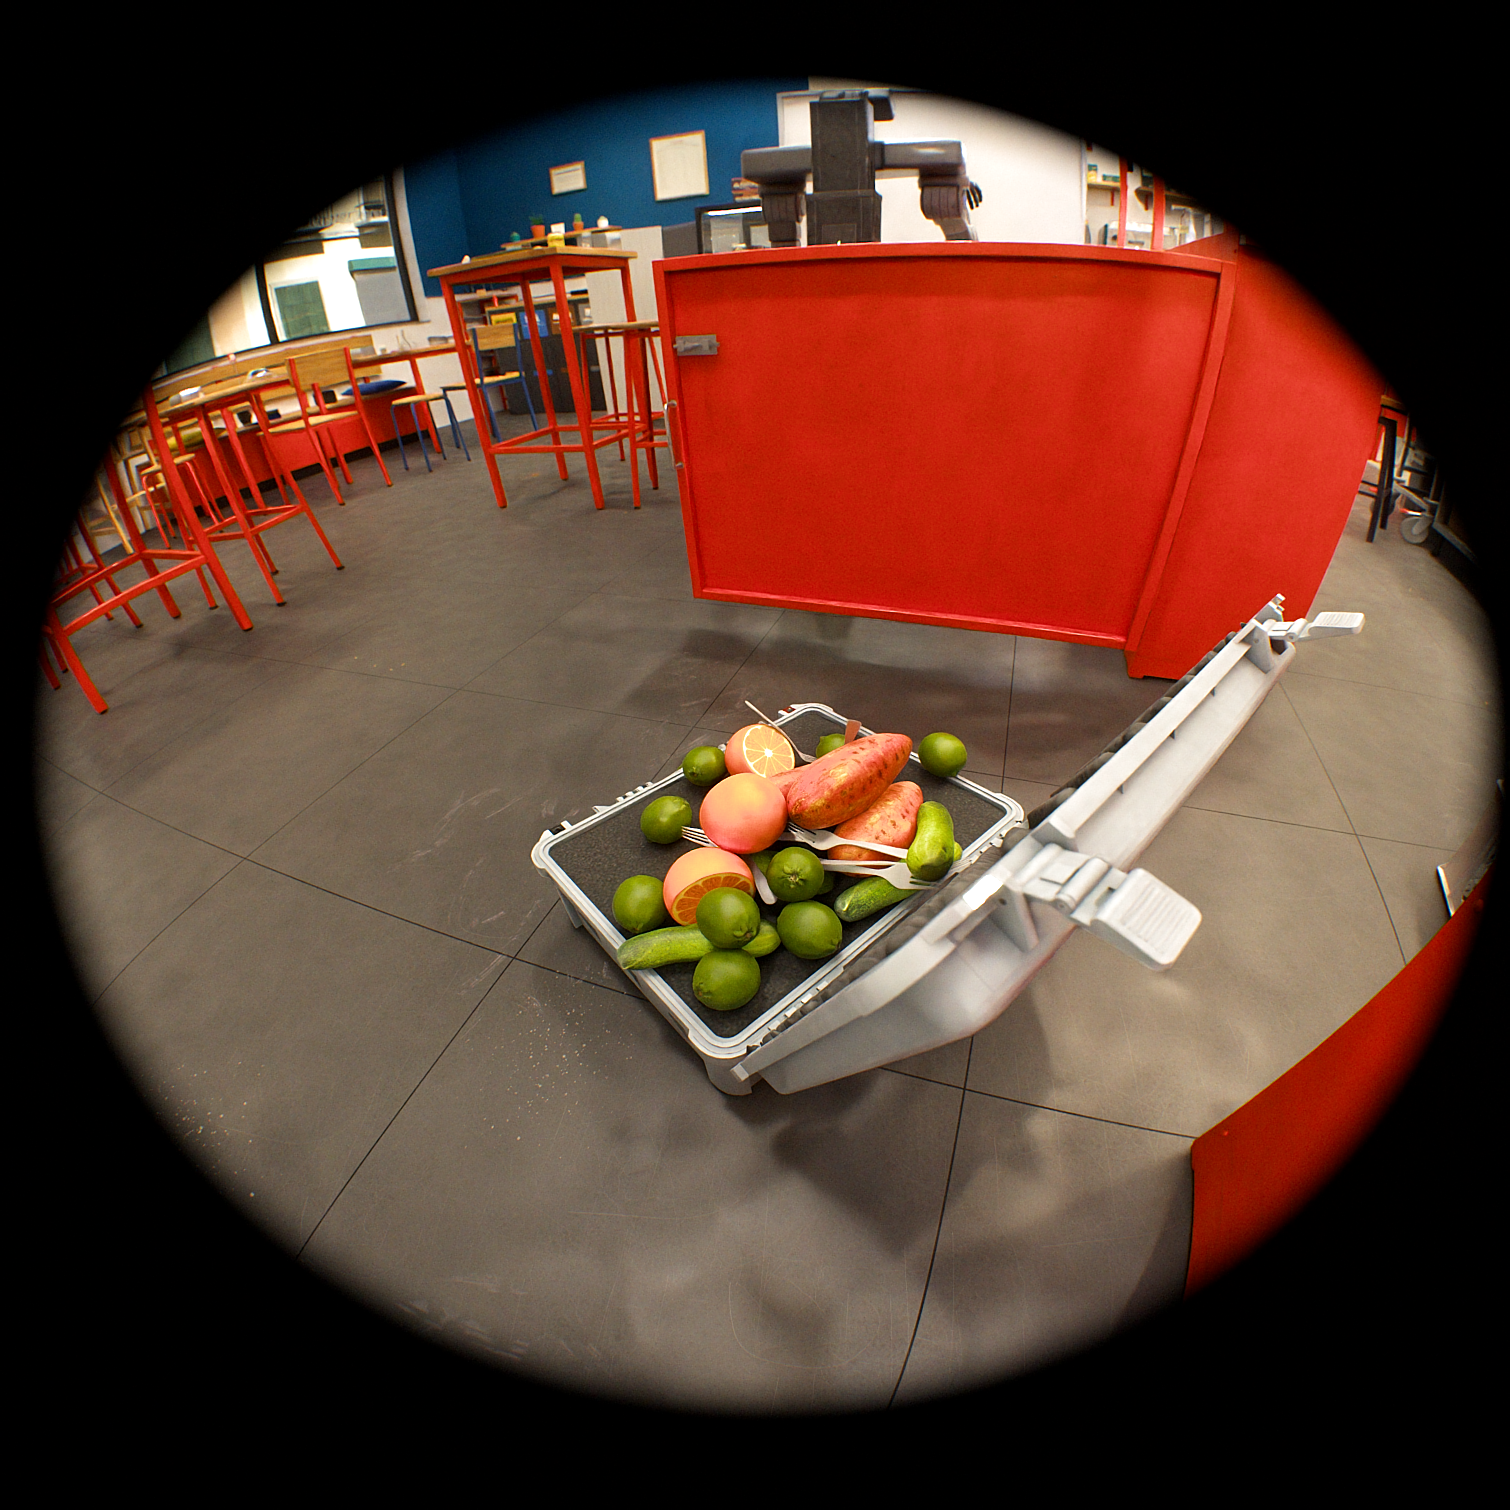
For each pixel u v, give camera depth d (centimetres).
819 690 138.2
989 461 118.3
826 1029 32.1
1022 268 95.3
